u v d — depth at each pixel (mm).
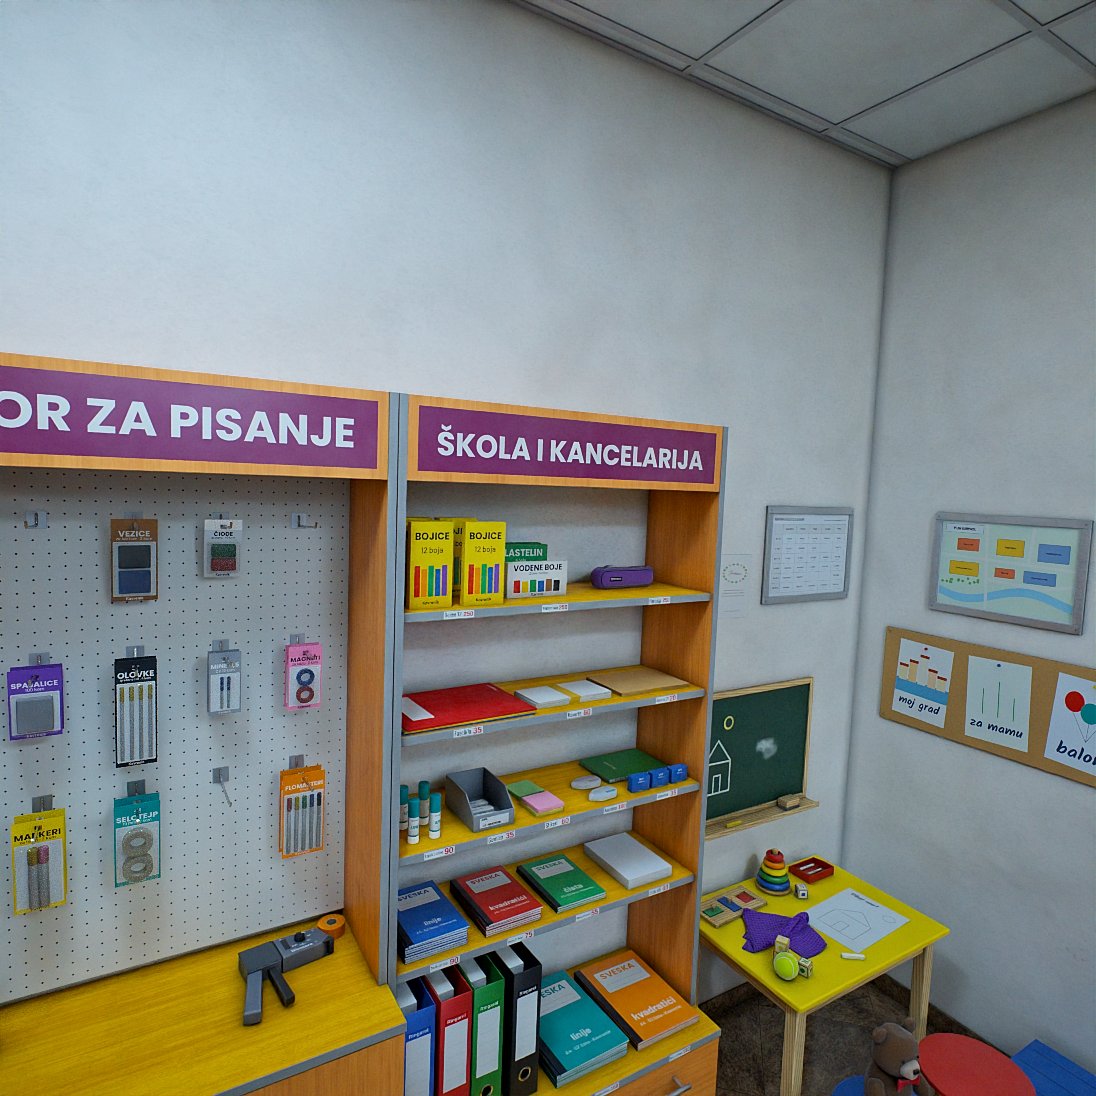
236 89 1444
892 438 2560
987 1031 2293
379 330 1640
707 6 1732
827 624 2589
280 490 1527
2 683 1303
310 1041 1307
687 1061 1818
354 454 1334
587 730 2043
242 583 1504
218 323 1465
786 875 2352
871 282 2547
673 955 2005
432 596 1493
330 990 1439
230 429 1220
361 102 1574
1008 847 2234
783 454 2387
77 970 1407
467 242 1733
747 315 2243
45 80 1283
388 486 1373
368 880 1508
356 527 1561
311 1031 1331
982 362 2289
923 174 2451
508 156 1769
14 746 1321
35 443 1080
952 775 2384
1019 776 2205
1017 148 2193
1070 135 2070
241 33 1440
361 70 1568
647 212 2006
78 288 1336
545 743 1971
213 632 1483
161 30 1368
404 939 1541
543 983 1964
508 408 1495
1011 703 2213
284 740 1578
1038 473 2152
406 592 1476
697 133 2074
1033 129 2154
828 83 2037
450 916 1629
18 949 1352
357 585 1559
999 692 2243
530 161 1802
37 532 1310
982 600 2290
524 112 1781
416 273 1674
